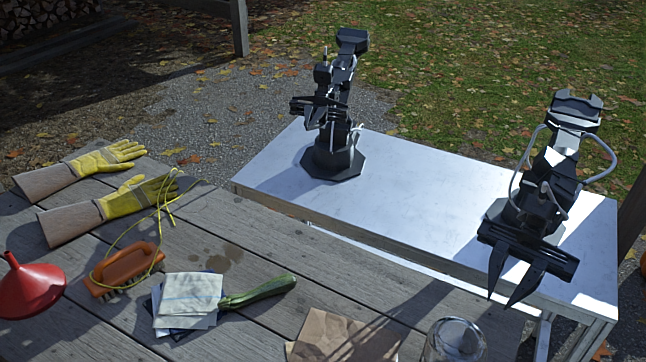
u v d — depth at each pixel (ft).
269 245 3.641
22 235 3.635
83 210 3.771
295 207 4.444
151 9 15.220
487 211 4.381
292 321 3.106
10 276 3.040
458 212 4.400
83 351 2.887
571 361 3.950
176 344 2.945
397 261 6.418
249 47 13.082
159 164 4.412
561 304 3.658
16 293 3.032
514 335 3.083
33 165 8.531
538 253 2.304
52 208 3.886
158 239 3.650
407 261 6.425
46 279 3.157
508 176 4.872
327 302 3.237
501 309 3.243
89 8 14.521
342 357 2.900
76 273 3.361
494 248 2.351
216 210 3.936
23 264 3.142
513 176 3.586
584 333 3.762
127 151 4.478
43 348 2.895
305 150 5.065
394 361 2.891
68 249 3.538
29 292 3.059
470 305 3.260
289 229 3.788
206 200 4.032
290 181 4.679
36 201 3.898
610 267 3.922
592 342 3.759
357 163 4.910
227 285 3.322
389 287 3.358
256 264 3.484
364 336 3.022
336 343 2.972
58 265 3.413
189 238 3.670
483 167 4.983
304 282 3.367
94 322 3.050
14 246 3.543
